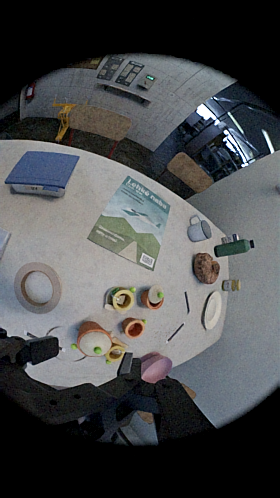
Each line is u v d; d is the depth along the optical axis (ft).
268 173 1.254
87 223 0.925
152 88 1.776
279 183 0.984
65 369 0.532
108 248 0.960
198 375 1.597
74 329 0.700
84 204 0.937
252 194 1.811
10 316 0.455
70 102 2.170
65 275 0.769
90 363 0.659
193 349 1.262
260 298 1.342
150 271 1.135
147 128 4.366
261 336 0.958
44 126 2.613
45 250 0.723
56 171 0.652
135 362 0.191
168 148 7.393
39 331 0.554
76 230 0.871
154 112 3.262
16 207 0.617
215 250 1.873
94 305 0.826
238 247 1.470
